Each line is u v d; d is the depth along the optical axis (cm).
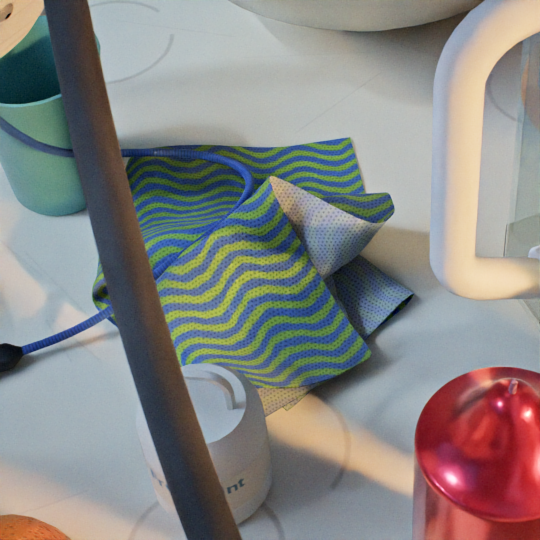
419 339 58.7
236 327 57.9
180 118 70.0
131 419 56.9
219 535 16.6
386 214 58.9
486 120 68.0
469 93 42.0
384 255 62.2
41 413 57.5
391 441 55.1
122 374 58.7
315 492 53.7
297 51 73.1
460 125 43.0
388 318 59.4
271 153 67.2
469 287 49.9
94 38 19.9
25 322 61.2
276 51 73.2
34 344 59.1
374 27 66.3
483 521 38.9
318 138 68.1
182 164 65.5
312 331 57.9
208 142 68.5
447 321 59.2
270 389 56.6
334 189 65.3
